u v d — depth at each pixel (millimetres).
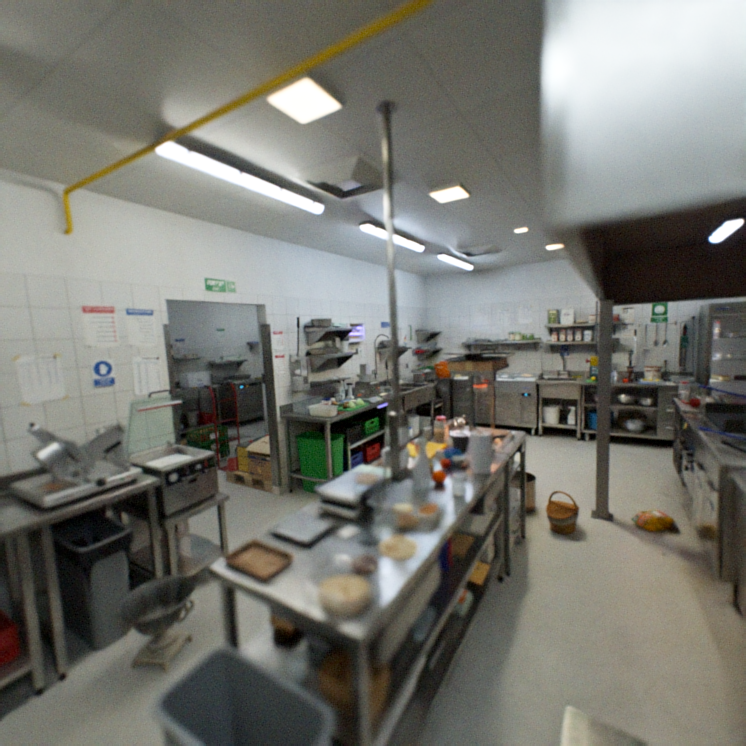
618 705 1799
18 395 2381
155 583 2291
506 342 6506
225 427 5608
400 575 1347
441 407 6756
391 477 1980
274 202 2992
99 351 2736
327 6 1252
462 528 2388
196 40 1372
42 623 2165
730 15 617
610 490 4037
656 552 2941
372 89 1671
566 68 732
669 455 5018
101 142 2033
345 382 5240
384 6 1261
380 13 1287
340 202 3050
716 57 629
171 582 2307
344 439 4375
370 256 5224
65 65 1481
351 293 5315
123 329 2863
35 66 1485
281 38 1374
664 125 669
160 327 3091
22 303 2388
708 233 3689
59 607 2032
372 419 4805
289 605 1229
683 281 4308
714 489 2387
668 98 663
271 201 2968
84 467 2188
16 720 1872
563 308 6094
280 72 1544
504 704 1813
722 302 5254
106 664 2147
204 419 7542
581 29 715
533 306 6482
